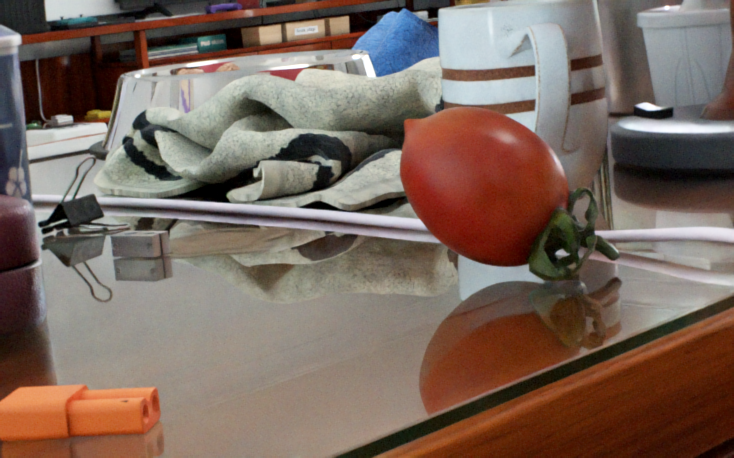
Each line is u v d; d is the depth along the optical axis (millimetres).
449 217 615
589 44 791
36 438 463
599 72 799
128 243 758
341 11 7918
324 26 7230
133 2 6659
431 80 903
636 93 1162
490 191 607
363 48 1509
